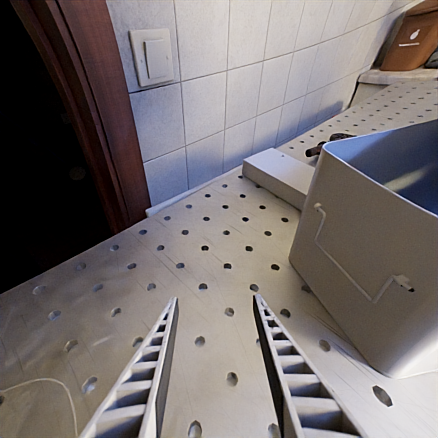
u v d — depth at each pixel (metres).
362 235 0.260
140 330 0.318
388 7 1.145
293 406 0.116
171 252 0.409
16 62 2.028
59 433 0.261
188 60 0.578
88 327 0.321
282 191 0.509
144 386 0.126
